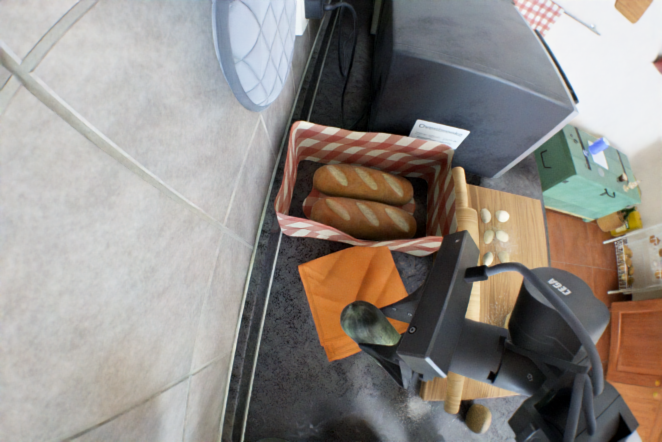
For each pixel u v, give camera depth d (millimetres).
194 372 195
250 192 289
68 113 63
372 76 492
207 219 199
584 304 103
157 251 135
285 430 309
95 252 88
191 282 180
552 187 1062
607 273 1162
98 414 79
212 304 223
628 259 1047
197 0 112
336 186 395
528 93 222
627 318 828
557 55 719
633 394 562
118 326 103
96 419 77
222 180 211
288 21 155
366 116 490
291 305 374
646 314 685
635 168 1044
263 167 321
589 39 556
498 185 436
